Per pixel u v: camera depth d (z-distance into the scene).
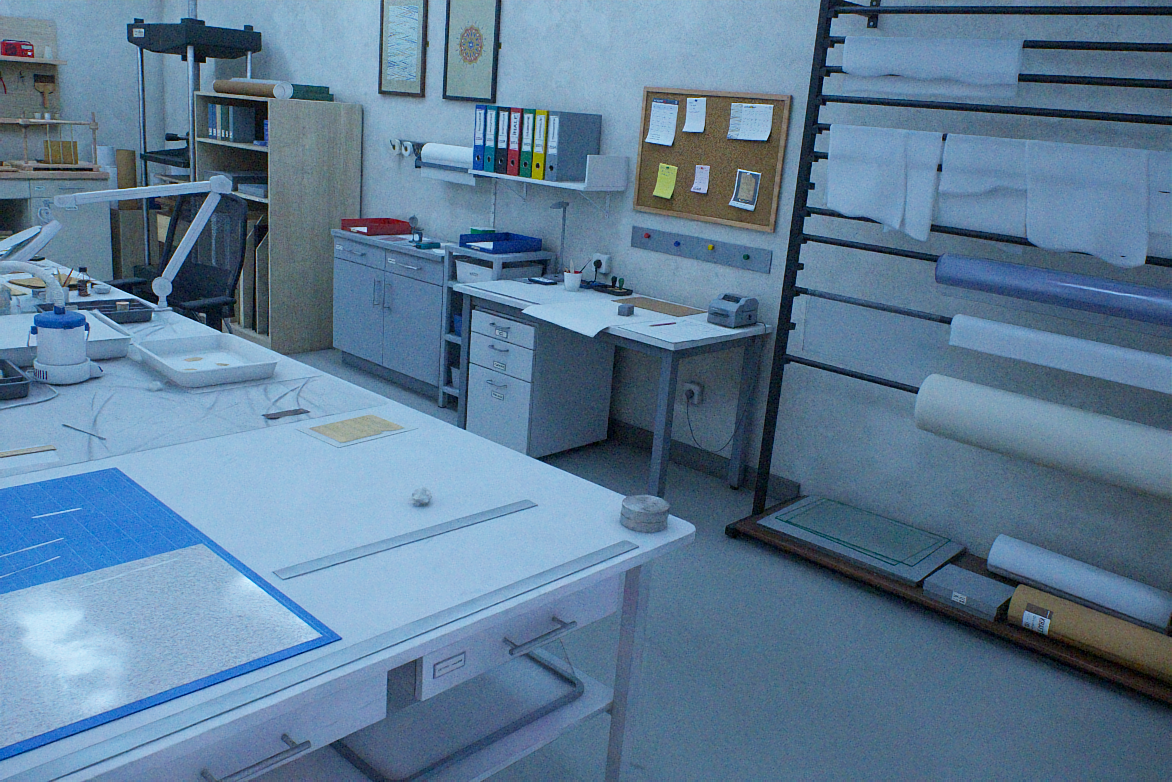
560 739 2.585
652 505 2.079
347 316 5.764
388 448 2.413
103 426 2.398
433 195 5.696
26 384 2.543
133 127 7.665
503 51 5.141
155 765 1.265
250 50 6.455
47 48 6.969
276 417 2.554
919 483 3.918
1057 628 3.119
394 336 5.479
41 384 2.674
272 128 5.622
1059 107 3.364
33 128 7.153
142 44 6.530
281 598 1.661
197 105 6.163
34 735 1.265
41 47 7.045
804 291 3.734
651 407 4.811
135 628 1.532
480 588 1.758
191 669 1.438
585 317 4.106
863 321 3.981
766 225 4.210
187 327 3.412
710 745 2.610
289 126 5.695
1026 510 3.644
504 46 5.131
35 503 1.940
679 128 4.442
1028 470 3.618
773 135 4.122
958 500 3.818
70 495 1.990
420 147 5.638
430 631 1.603
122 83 7.526
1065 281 3.067
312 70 6.338
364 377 5.709
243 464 2.236
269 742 1.480
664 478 3.991
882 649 3.168
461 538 1.952
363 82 5.991
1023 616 3.184
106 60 7.402
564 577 1.826
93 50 7.319
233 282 4.342
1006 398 3.241
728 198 4.320
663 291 4.655
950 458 3.816
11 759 1.222
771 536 3.805
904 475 3.957
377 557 1.843
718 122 4.297
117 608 1.584
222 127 6.055
